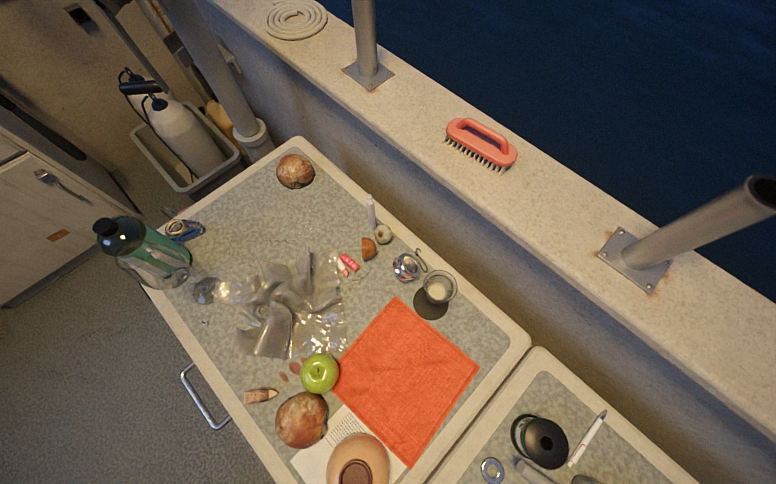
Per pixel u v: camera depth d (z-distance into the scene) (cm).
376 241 76.4
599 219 60.7
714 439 62.4
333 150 111.2
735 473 64.9
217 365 64.6
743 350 50.5
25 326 129.1
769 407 47.1
